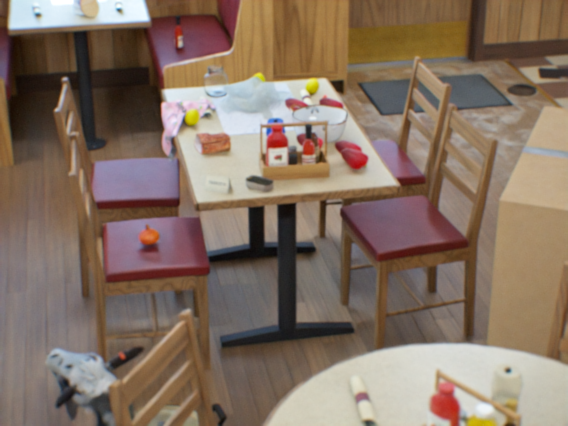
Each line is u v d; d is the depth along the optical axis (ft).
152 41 21.933
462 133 14.748
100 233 14.800
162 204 15.574
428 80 16.378
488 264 16.968
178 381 10.236
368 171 13.945
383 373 10.035
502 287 12.424
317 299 16.064
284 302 14.778
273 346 14.979
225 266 16.936
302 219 18.334
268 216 18.435
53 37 23.264
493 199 18.983
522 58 25.554
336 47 22.962
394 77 24.452
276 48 22.718
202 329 14.213
